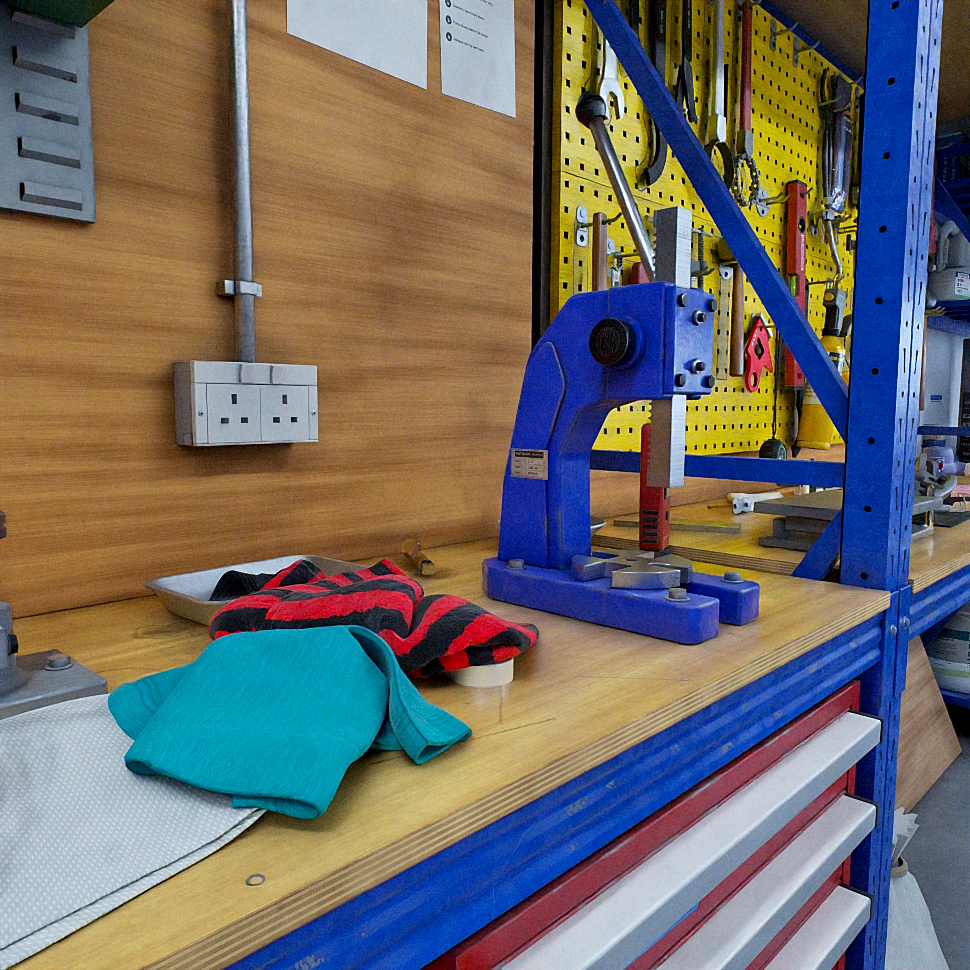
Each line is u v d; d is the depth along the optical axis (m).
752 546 1.142
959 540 1.200
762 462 0.990
